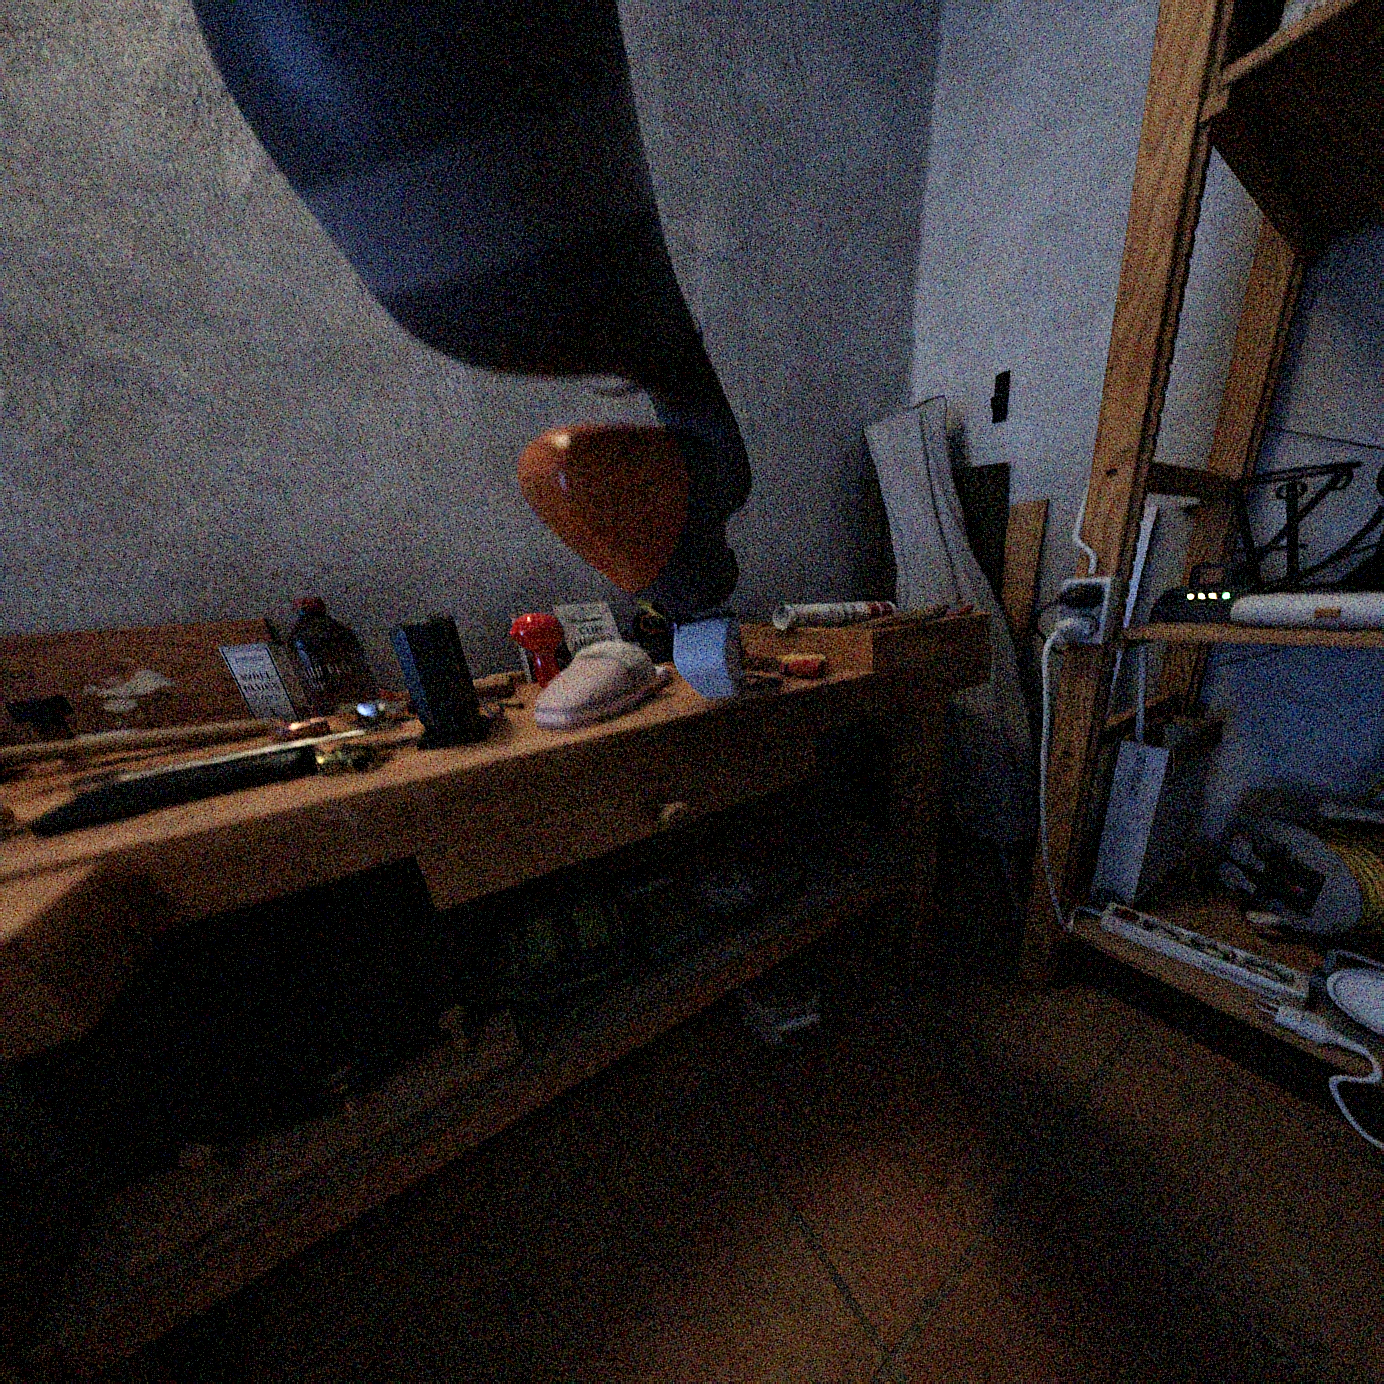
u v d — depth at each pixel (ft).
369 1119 1.382
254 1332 1.666
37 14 1.525
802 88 2.838
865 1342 1.541
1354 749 2.565
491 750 1.303
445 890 1.239
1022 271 3.174
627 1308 1.654
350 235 0.545
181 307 1.815
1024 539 3.547
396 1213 1.966
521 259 0.545
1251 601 1.726
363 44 0.404
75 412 1.739
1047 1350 1.498
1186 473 2.200
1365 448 2.281
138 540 1.885
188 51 1.689
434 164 0.465
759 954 2.093
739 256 2.926
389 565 2.349
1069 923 2.538
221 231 1.822
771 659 2.217
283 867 1.034
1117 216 2.747
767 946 2.110
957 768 3.327
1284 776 2.812
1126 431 1.797
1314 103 1.492
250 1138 1.229
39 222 1.612
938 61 3.221
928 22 3.107
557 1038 1.642
